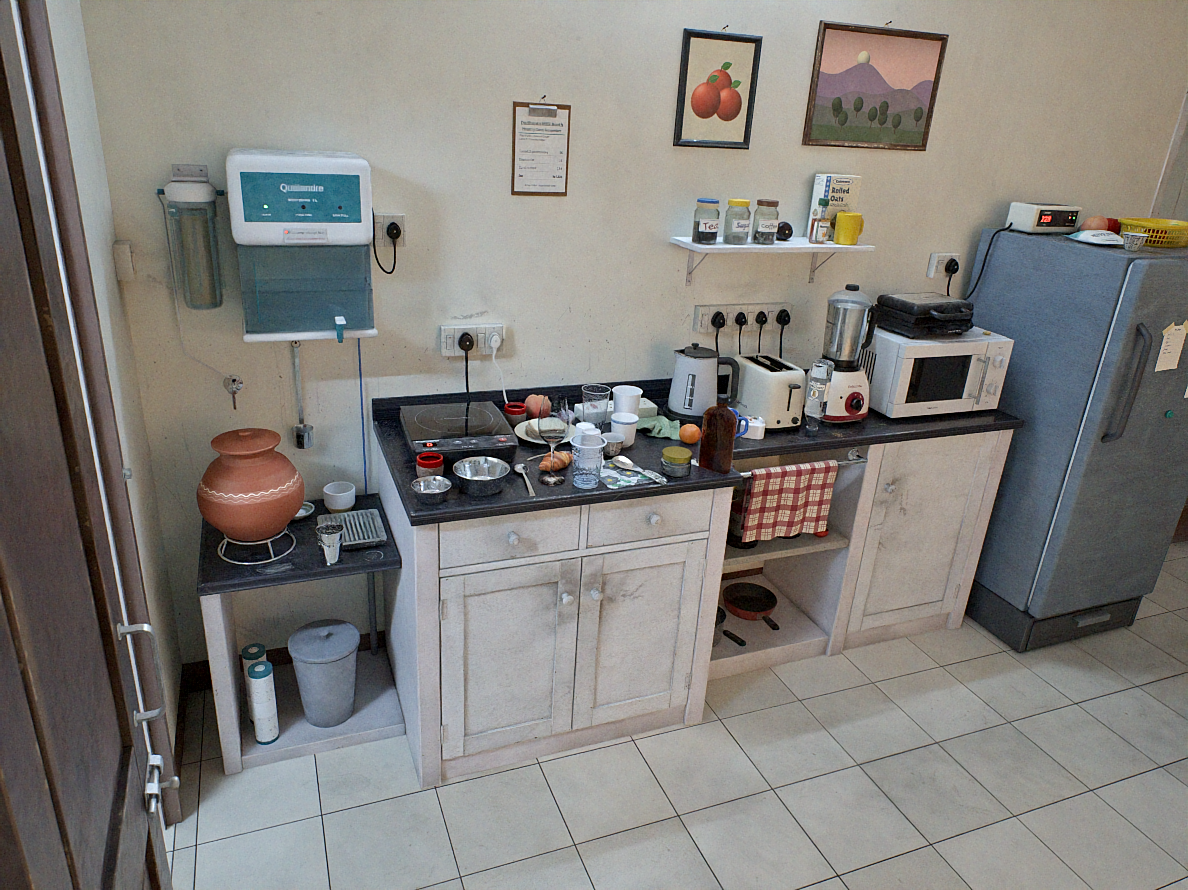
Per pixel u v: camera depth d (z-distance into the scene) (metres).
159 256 2.098
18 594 0.580
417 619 2.057
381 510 2.446
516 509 2.015
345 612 2.670
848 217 2.608
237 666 2.476
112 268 1.953
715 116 2.498
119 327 1.973
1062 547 2.803
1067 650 3.055
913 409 2.725
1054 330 2.745
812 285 2.865
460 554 2.036
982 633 3.127
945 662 2.943
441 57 2.167
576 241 2.491
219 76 2.002
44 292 0.735
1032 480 2.876
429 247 2.337
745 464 3.052
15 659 0.542
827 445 2.523
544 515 2.084
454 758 2.285
